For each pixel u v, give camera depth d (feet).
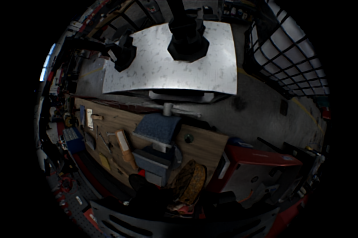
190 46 0.927
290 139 2.997
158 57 1.238
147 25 3.749
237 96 3.601
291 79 1.416
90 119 1.788
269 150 3.507
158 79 1.294
